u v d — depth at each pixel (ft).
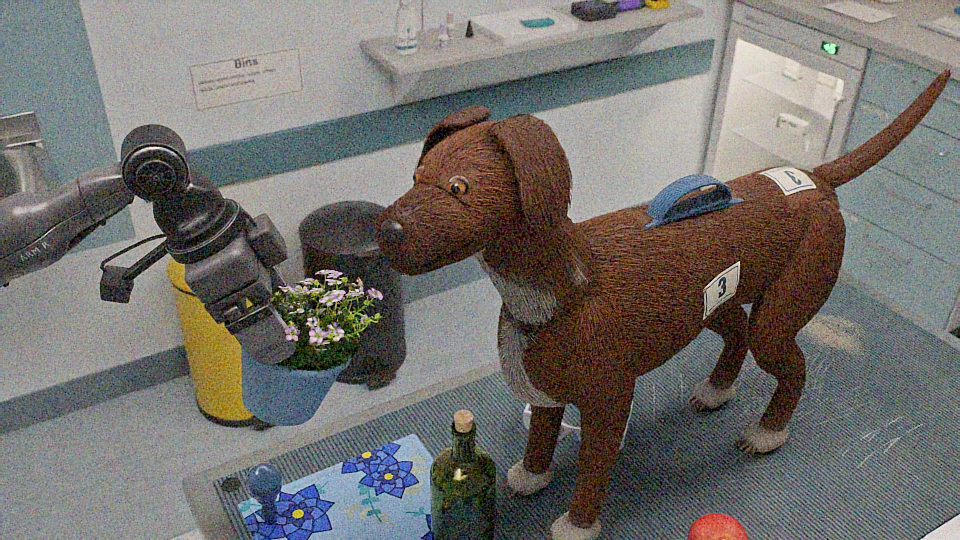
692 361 4.507
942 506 3.723
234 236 2.326
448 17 7.771
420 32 8.019
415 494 3.729
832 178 3.462
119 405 8.215
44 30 6.441
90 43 6.653
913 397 4.302
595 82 9.446
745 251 3.167
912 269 8.844
